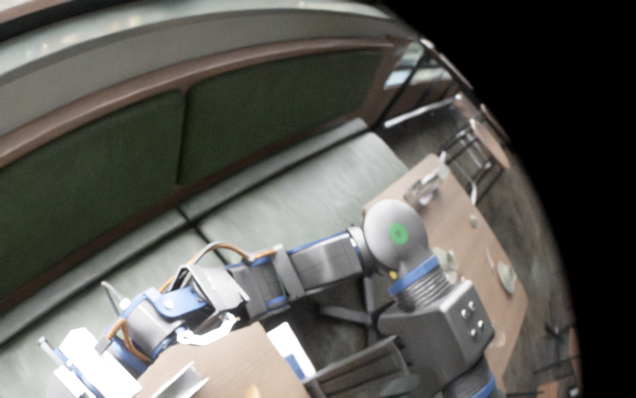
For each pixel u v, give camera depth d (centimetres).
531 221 190.9
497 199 189.9
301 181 129.2
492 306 92.2
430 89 145.0
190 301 46.2
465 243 95.7
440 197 98.4
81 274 122.5
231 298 48.2
